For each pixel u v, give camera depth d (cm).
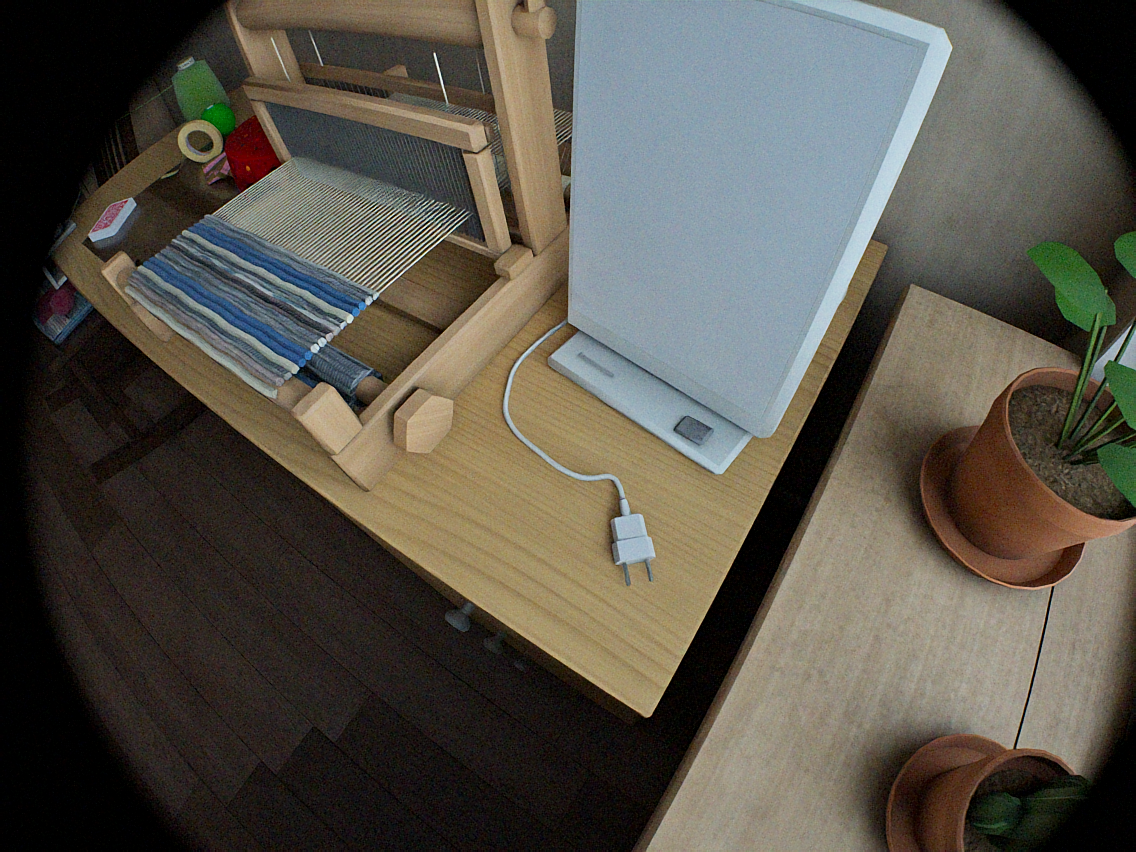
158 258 50.0
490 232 50.0
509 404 52.2
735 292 39.0
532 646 51.3
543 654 52.0
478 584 42.7
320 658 109.3
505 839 91.0
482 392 53.1
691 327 43.9
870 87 25.1
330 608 115.1
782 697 35.4
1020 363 50.2
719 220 36.2
